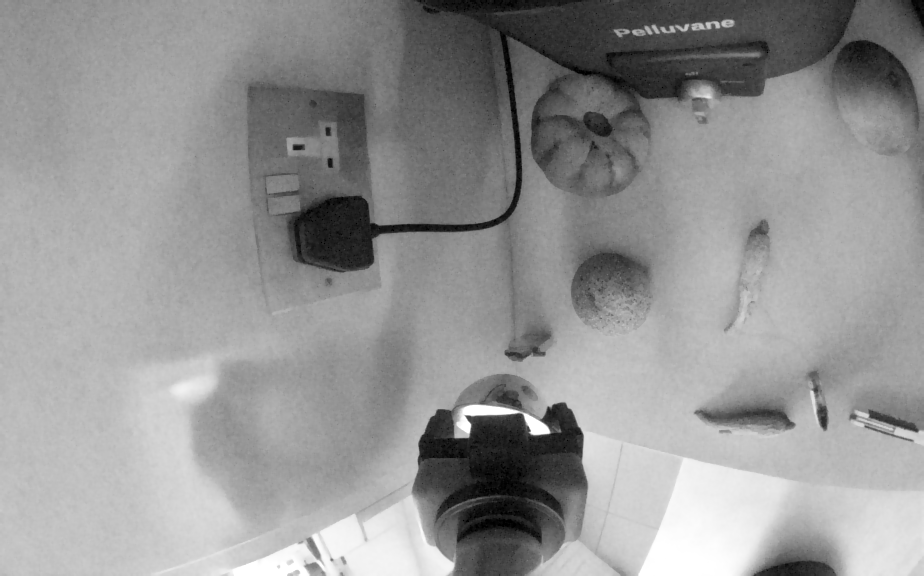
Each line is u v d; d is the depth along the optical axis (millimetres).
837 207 138
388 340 274
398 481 327
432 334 307
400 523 2819
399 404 287
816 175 147
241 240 190
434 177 293
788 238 176
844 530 130
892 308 105
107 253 132
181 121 152
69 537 89
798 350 178
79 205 115
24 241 90
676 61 136
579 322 329
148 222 148
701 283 237
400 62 255
